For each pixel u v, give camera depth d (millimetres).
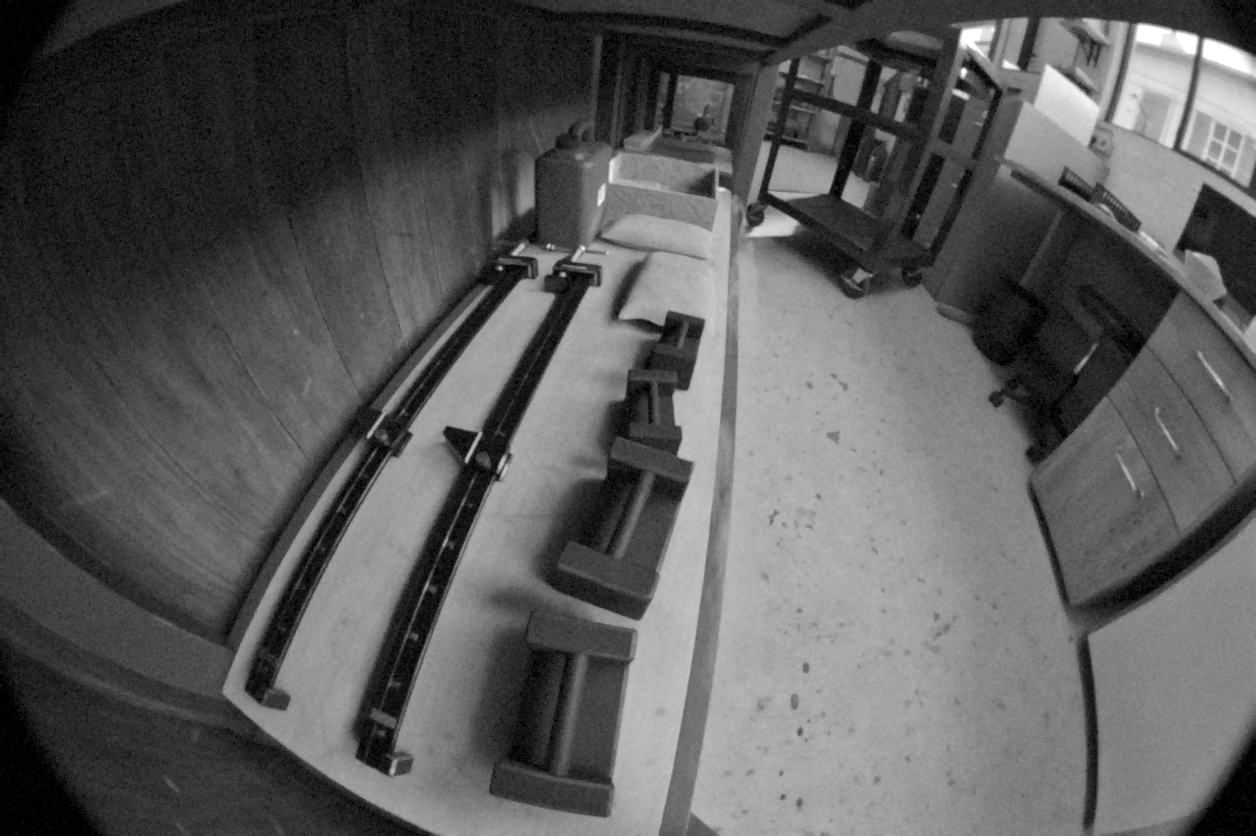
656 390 491
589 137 825
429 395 487
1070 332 1162
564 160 696
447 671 289
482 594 348
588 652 259
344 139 382
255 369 352
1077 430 653
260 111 239
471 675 292
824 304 1315
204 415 282
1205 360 264
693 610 364
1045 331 1331
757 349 1072
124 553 161
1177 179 430
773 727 452
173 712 160
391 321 616
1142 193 641
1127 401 495
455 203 703
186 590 240
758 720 460
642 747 267
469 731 255
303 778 258
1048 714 383
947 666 503
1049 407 920
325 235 416
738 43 825
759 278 1376
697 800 372
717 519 441
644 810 225
